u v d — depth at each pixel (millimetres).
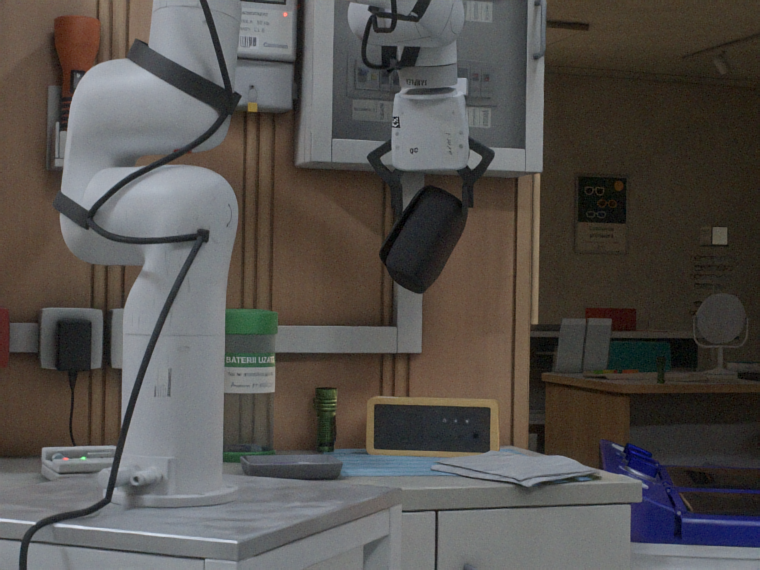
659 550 2051
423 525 1666
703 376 4902
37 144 1931
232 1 1307
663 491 2214
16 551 1158
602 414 4869
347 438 2074
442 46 1673
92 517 1179
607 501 1746
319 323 2061
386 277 2096
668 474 2553
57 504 1247
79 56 1892
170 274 1252
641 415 5166
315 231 2060
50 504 1246
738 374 5165
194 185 1257
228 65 1303
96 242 1297
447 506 1676
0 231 1915
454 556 1679
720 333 5444
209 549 1086
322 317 2063
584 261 9515
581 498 1734
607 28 8076
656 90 9704
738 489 2366
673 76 9722
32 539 1150
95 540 1126
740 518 2052
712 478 2506
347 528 1275
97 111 1308
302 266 2053
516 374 2161
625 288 9615
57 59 1941
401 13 1587
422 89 1805
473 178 1807
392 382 2101
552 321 9434
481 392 2145
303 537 1189
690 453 5233
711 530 2040
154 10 1307
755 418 5325
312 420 2057
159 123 1282
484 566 1691
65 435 1941
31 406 1927
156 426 1253
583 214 9508
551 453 5257
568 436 5122
